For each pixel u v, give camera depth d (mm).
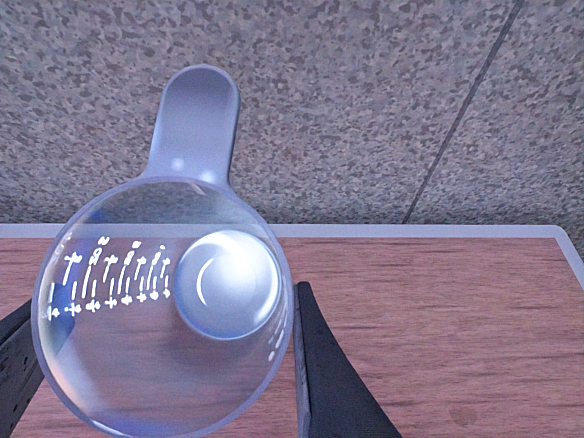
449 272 290
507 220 349
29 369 95
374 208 325
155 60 212
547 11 202
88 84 221
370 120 251
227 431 219
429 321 266
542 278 293
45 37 199
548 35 213
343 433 65
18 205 299
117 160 268
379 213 331
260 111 241
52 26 195
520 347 260
